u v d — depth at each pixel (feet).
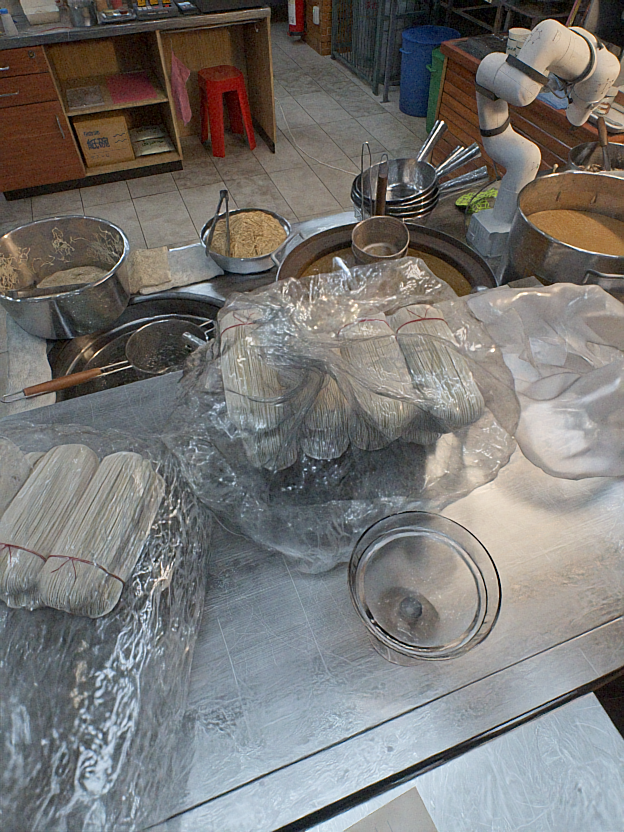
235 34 11.691
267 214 5.118
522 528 1.870
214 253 4.644
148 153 11.334
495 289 2.732
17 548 1.573
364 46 14.273
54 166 10.603
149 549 1.833
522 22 19.910
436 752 1.446
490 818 1.275
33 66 9.339
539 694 1.534
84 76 11.271
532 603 1.701
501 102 4.360
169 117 11.220
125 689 1.553
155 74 11.355
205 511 1.925
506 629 1.651
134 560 1.742
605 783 1.317
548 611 1.685
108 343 4.479
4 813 1.370
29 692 1.550
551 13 7.769
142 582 1.758
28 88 9.542
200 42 11.568
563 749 1.364
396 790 1.312
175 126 10.921
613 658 1.594
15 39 8.979
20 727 1.493
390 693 1.539
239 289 4.685
